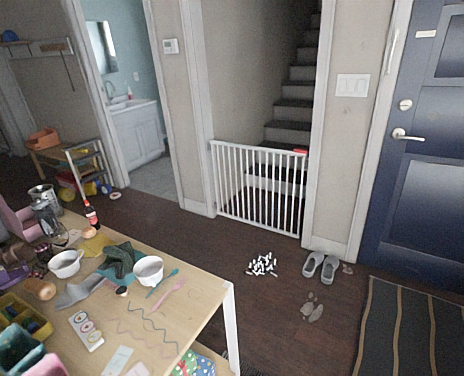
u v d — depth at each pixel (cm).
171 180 333.1
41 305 88.9
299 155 181.9
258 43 264.7
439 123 131.4
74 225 128.9
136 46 379.9
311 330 151.3
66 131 334.3
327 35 139.4
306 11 352.0
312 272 182.0
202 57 194.7
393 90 135.6
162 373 67.6
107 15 336.7
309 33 358.1
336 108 153.9
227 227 240.8
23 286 92.1
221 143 213.7
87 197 310.1
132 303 87.0
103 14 332.3
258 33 260.7
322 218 191.1
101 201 299.5
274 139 317.1
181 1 174.8
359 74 140.0
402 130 140.5
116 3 343.2
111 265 99.5
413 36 122.6
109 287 93.5
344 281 179.2
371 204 167.5
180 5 175.8
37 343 61.8
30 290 90.3
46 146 334.4
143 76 400.1
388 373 129.0
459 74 120.1
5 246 109.5
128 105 363.8
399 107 136.7
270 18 274.6
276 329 153.4
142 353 72.5
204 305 84.3
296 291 175.1
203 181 238.5
